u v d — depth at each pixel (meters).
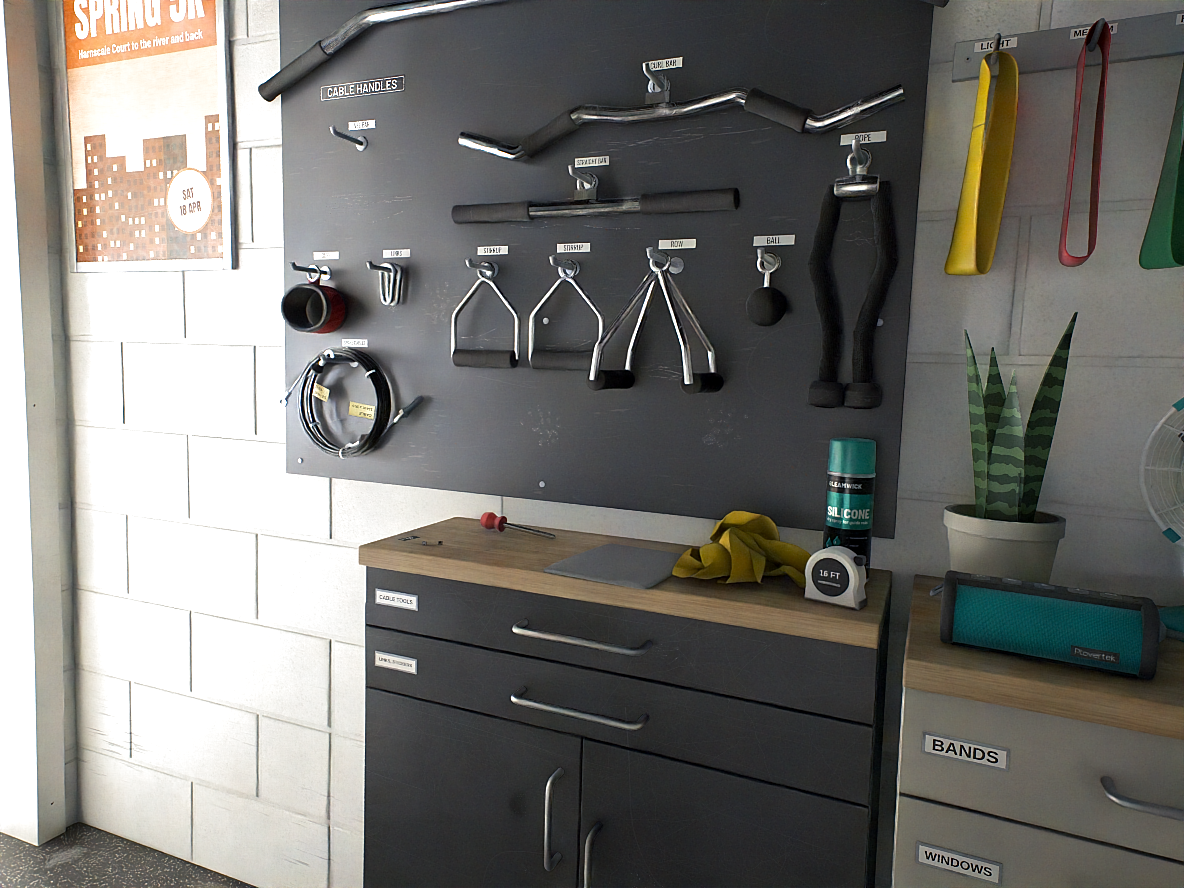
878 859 1.240
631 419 1.330
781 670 1.010
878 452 1.176
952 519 1.009
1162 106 1.025
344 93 1.515
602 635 1.108
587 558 1.180
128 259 1.796
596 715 1.080
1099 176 0.978
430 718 1.240
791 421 1.223
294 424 1.631
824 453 1.207
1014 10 1.081
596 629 1.111
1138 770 0.776
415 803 1.265
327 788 1.692
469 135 1.376
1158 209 1.006
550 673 1.147
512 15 1.361
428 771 1.250
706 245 1.256
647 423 1.319
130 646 1.910
